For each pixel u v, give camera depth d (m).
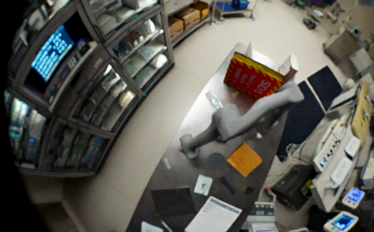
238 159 0.647
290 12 3.799
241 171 0.619
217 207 0.538
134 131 1.323
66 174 0.356
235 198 0.578
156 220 0.422
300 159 1.563
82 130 0.600
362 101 1.329
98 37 0.504
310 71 2.488
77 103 0.503
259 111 0.273
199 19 1.985
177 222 0.450
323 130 1.590
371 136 2.380
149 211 0.438
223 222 0.500
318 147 1.328
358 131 1.027
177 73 1.770
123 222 0.741
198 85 1.765
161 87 1.635
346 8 2.974
